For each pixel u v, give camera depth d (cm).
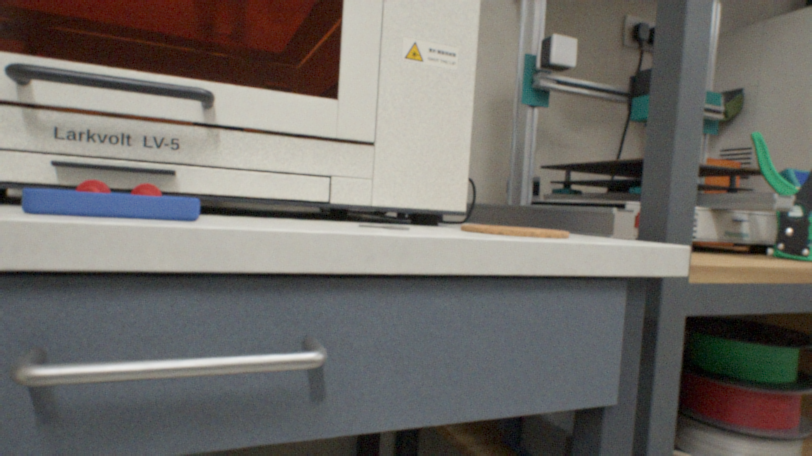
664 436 50.1
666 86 49.0
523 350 38.3
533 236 40.3
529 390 38.8
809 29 98.5
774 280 55.1
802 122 99.0
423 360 35.2
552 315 39.1
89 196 29.4
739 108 109.4
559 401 39.9
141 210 30.5
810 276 57.5
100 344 27.7
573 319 39.9
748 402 76.7
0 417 26.2
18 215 27.1
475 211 92.6
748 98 108.7
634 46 123.3
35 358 25.3
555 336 39.4
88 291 27.3
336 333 32.7
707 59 48.8
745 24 138.3
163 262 27.5
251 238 29.1
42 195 28.6
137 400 28.5
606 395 41.8
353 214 85.8
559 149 117.7
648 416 49.4
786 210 65.7
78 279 27.1
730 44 112.8
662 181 49.0
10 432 26.4
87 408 27.6
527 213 78.6
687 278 49.8
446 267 34.0
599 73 120.6
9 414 26.3
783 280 55.7
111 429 28.1
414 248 33.0
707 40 48.6
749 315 147.0
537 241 36.7
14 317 26.1
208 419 30.0
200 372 26.2
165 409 29.1
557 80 79.0
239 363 26.9
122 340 28.1
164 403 29.1
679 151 48.2
